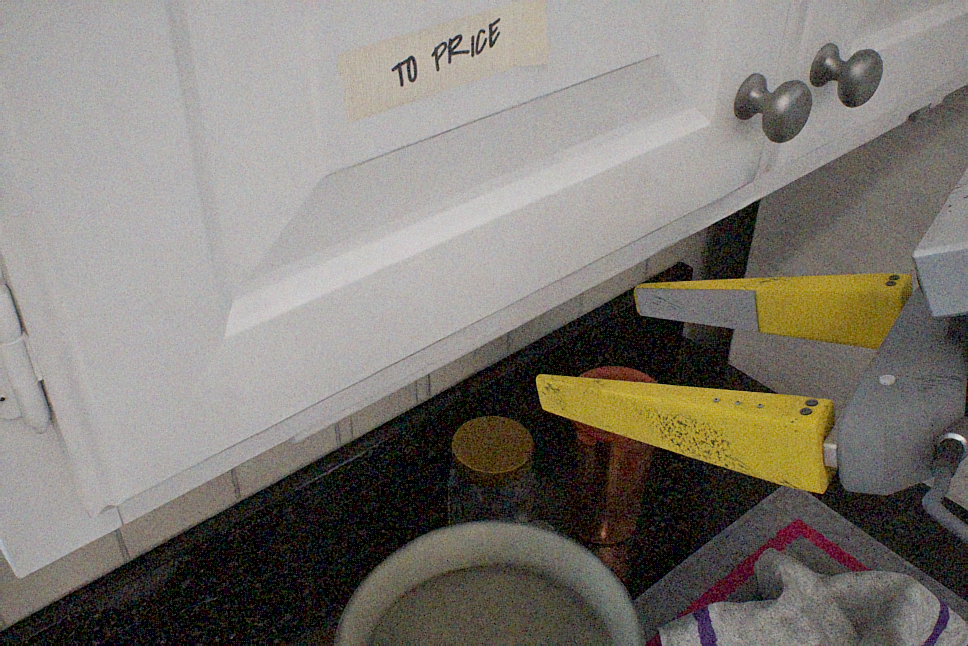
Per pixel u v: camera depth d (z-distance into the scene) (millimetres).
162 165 277
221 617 865
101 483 324
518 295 418
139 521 771
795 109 443
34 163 252
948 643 814
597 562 655
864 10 514
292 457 855
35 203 257
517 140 379
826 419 355
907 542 939
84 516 344
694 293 484
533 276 419
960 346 364
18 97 241
